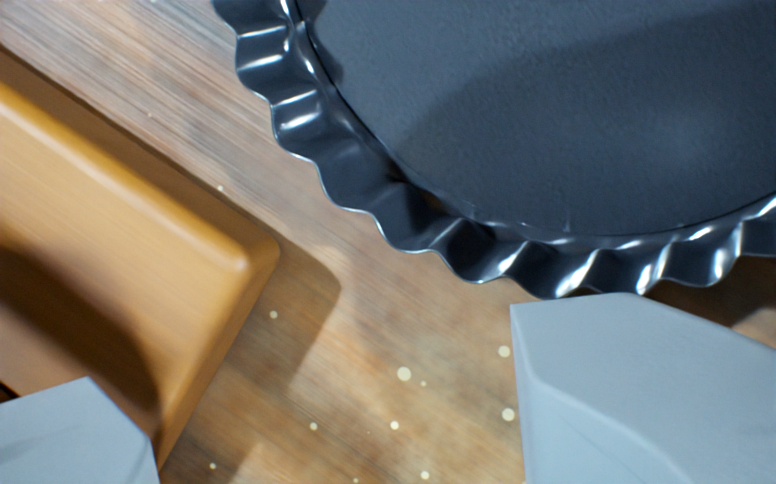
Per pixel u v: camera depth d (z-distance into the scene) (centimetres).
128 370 27.1
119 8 28.0
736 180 25.0
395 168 26.8
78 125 27.3
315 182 27.4
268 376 28.3
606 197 25.7
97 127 27.7
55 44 28.5
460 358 27.1
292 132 25.8
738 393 12.5
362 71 26.6
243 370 28.4
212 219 26.7
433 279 27.0
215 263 26.2
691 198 25.2
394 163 26.8
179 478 29.2
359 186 26.0
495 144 26.1
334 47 26.7
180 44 27.7
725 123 24.9
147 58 28.0
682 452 11.5
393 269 27.2
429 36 26.1
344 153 26.0
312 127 26.3
